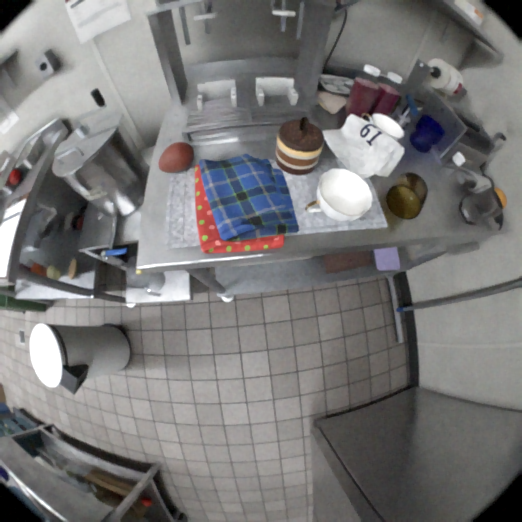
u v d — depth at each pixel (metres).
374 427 0.684
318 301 1.193
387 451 0.466
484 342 0.491
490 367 0.414
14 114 0.283
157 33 0.225
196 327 1.140
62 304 1.140
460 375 0.596
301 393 1.026
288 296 1.202
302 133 0.316
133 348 1.084
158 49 0.267
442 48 0.275
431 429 0.461
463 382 0.560
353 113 0.431
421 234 0.350
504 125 0.256
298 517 0.648
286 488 0.783
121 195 0.572
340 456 0.543
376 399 0.990
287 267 1.028
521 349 0.262
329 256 1.038
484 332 0.503
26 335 1.017
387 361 1.067
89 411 0.899
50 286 0.530
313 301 1.193
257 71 0.524
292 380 1.052
